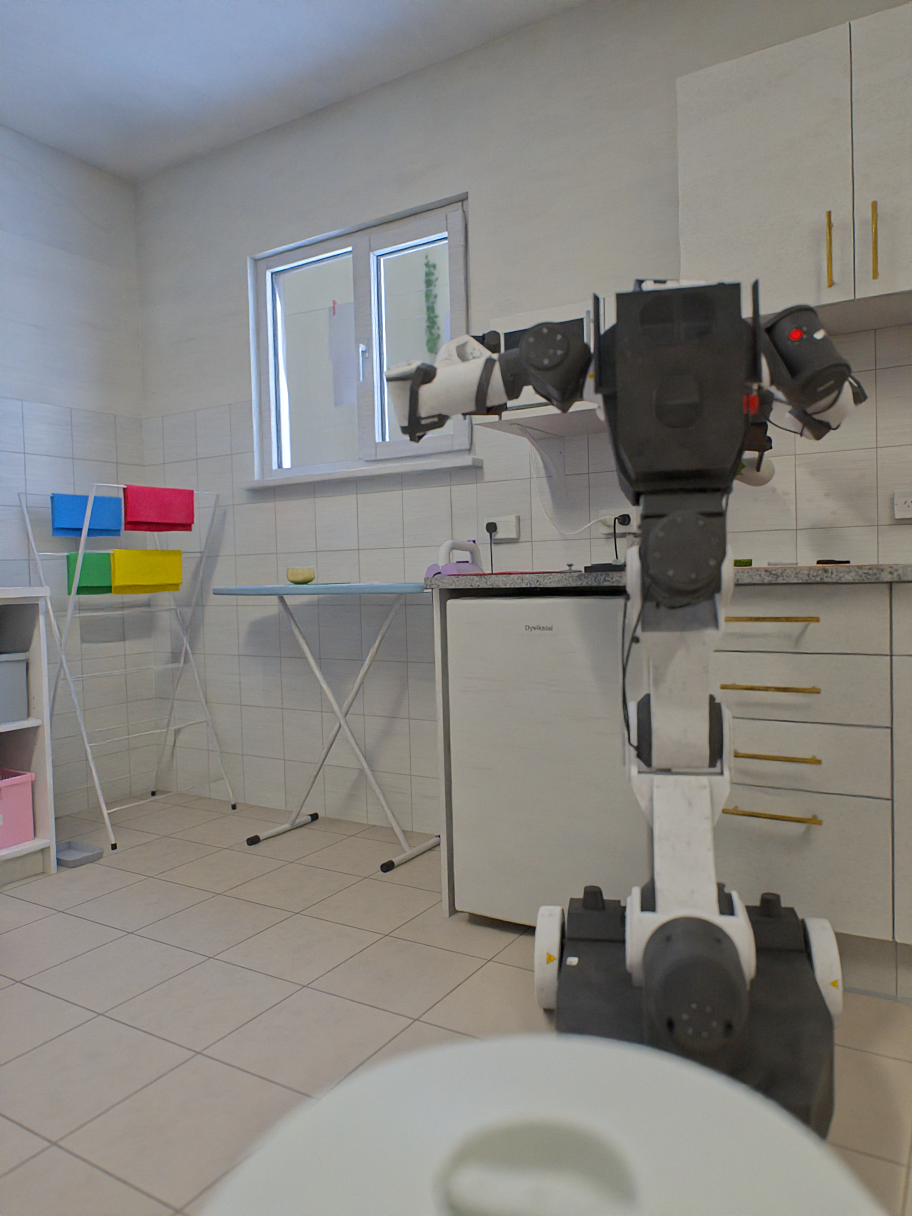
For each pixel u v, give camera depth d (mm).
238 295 3326
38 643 2641
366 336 3043
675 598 1418
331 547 3139
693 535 1283
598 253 2555
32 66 2769
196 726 3559
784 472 2308
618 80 2499
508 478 2746
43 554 3065
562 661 2001
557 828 2027
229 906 2364
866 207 1896
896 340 2154
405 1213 491
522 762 2068
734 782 1841
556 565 2672
